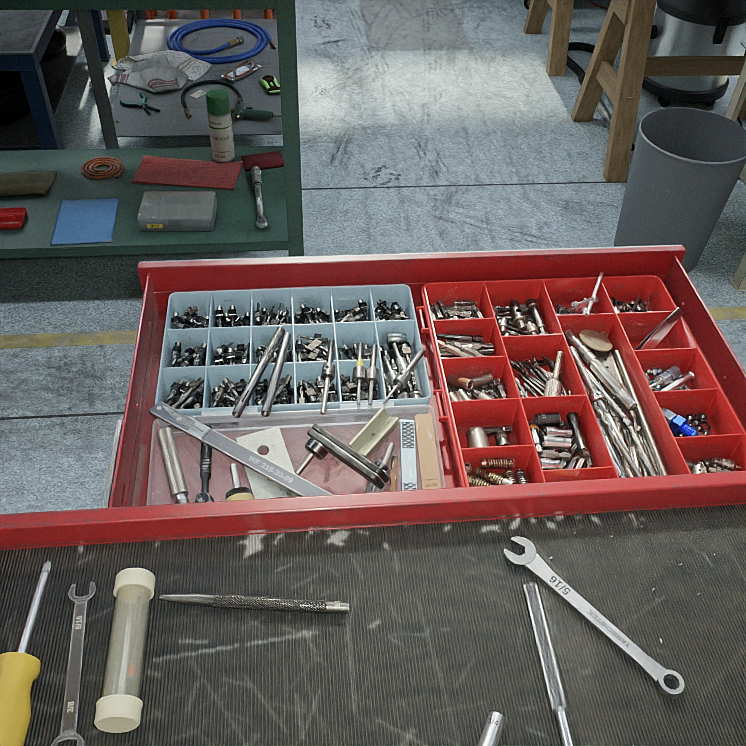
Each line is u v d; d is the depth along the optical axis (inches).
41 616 18.72
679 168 83.06
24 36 92.78
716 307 90.06
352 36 138.48
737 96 90.70
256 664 18.08
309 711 17.38
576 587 19.73
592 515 21.25
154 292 33.56
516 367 31.99
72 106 117.70
